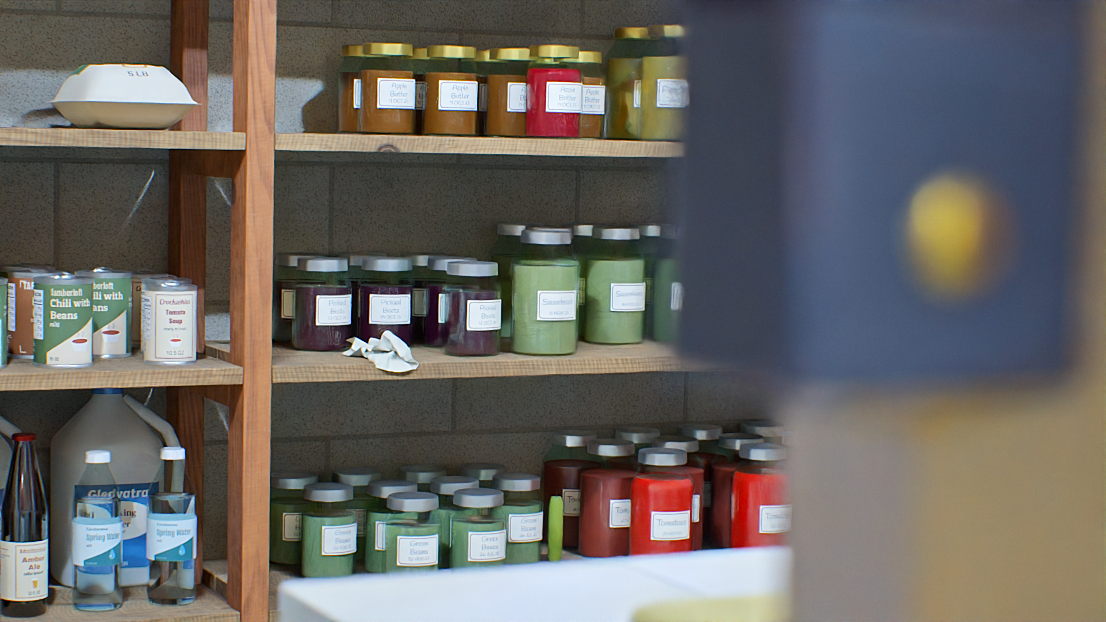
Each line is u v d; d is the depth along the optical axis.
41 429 3.062
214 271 3.154
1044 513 0.171
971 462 0.180
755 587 0.818
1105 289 0.164
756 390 0.160
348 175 3.232
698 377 0.168
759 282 0.159
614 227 3.235
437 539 2.993
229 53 3.136
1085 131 0.164
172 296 2.803
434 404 3.324
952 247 0.158
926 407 0.185
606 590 0.806
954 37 0.158
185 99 2.832
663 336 0.173
